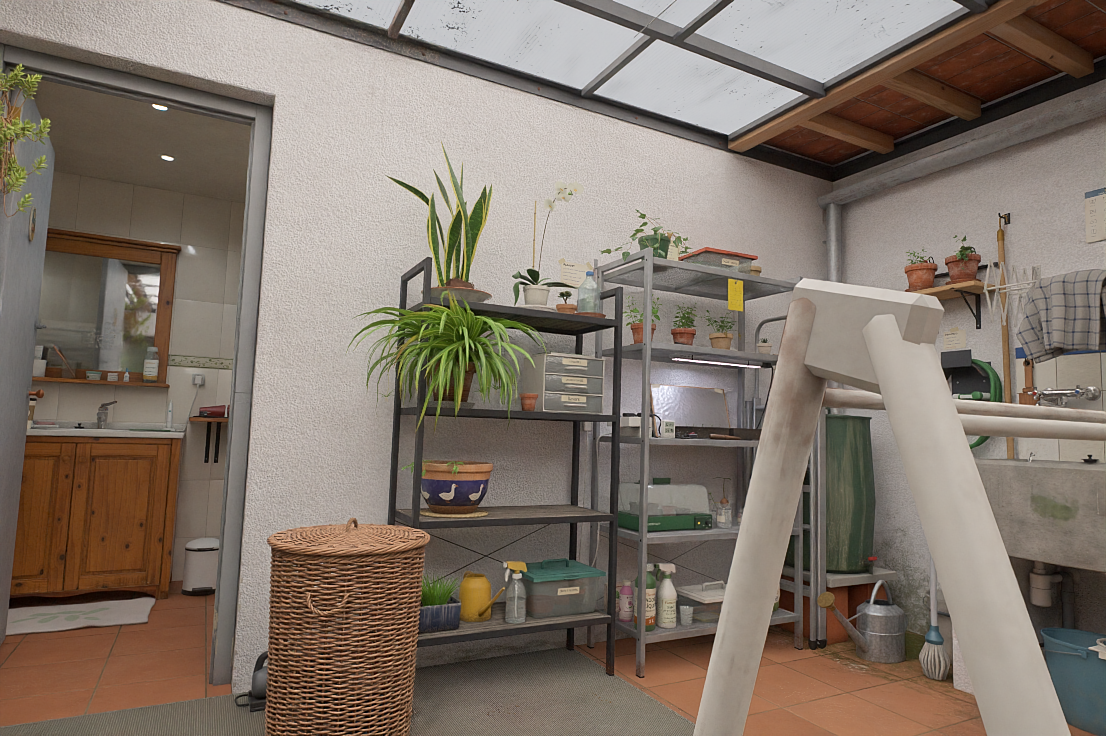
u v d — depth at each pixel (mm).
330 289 2468
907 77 2800
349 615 1757
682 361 3166
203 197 3953
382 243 2570
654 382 3139
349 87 2549
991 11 2286
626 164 3143
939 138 3259
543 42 2646
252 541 2292
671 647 2869
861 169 3646
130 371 3714
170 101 2368
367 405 2505
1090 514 2107
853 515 3060
